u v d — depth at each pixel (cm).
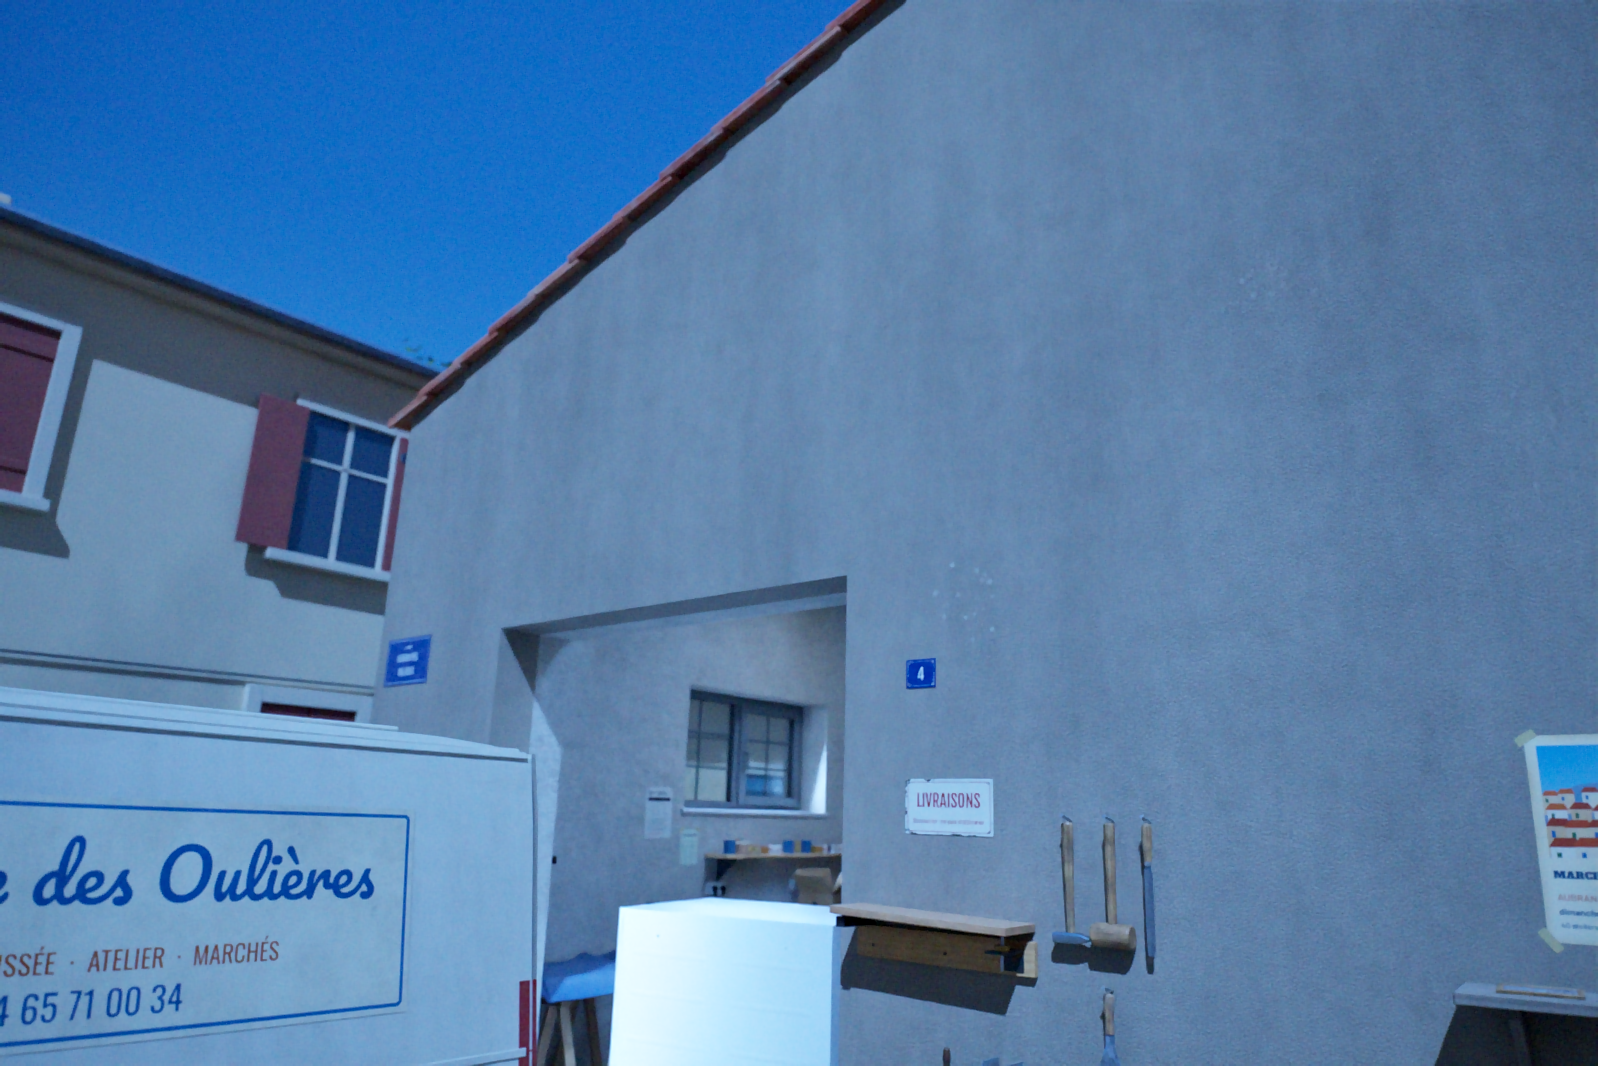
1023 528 306.4
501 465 501.9
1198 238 290.9
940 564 322.7
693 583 393.7
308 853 217.7
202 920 198.1
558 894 553.1
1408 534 238.8
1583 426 220.5
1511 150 242.2
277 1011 203.7
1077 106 328.6
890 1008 297.9
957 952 286.1
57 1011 175.7
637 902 593.5
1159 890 256.9
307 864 216.9
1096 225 313.9
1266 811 245.1
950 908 293.1
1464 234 245.2
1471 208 245.4
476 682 473.3
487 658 471.9
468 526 508.8
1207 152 295.1
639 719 616.4
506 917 249.8
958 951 286.0
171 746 203.7
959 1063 280.3
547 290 508.6
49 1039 173.6
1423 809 224.0
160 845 196.2
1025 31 349.9
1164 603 273.4
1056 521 299.8
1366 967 223.9
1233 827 249.1
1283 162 279.4
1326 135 273.1
